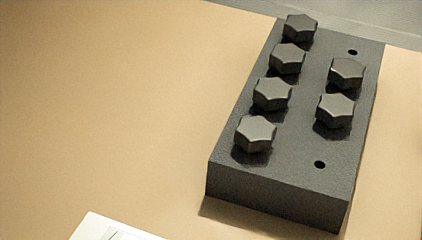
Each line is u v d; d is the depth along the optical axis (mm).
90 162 445
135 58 537
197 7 602
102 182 432
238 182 412
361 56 504
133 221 410
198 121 484
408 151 475
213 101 503
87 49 542
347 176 406
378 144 479
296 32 497
